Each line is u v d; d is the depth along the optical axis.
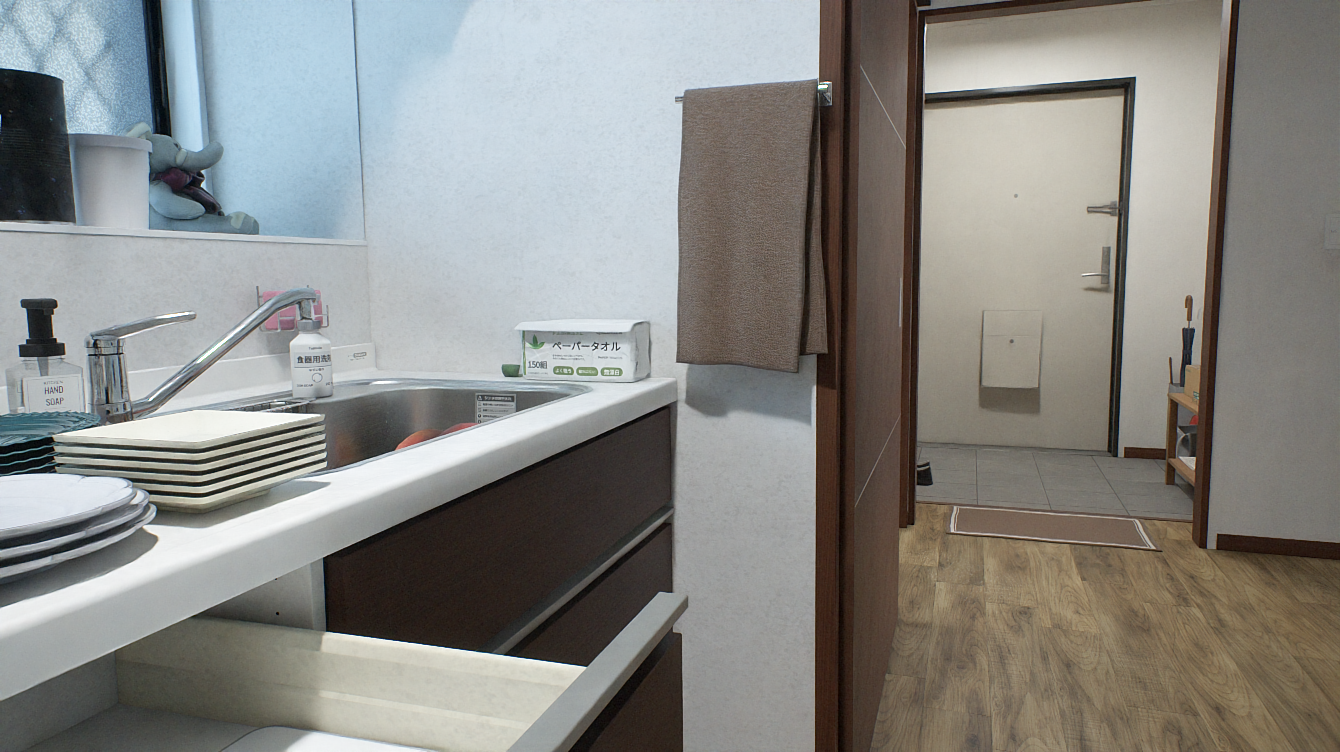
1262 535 3.302
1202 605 2.801
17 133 1.197
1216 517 3.342
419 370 1.798
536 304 1.700
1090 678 2.308
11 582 0.575
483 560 1.010
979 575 3.079
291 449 0.787
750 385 1.583
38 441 0.758
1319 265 3.160
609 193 1.630
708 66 1.547
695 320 1.530
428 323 1.780
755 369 1.577
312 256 1.659
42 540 0.600
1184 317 4.809
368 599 0.818
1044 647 2.495
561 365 1.591
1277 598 2.859
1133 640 2.541
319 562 0.783
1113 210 4.964
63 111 1.249
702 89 1.495
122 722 0.784
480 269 1.730
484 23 1.673
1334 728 2.065
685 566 1.659
